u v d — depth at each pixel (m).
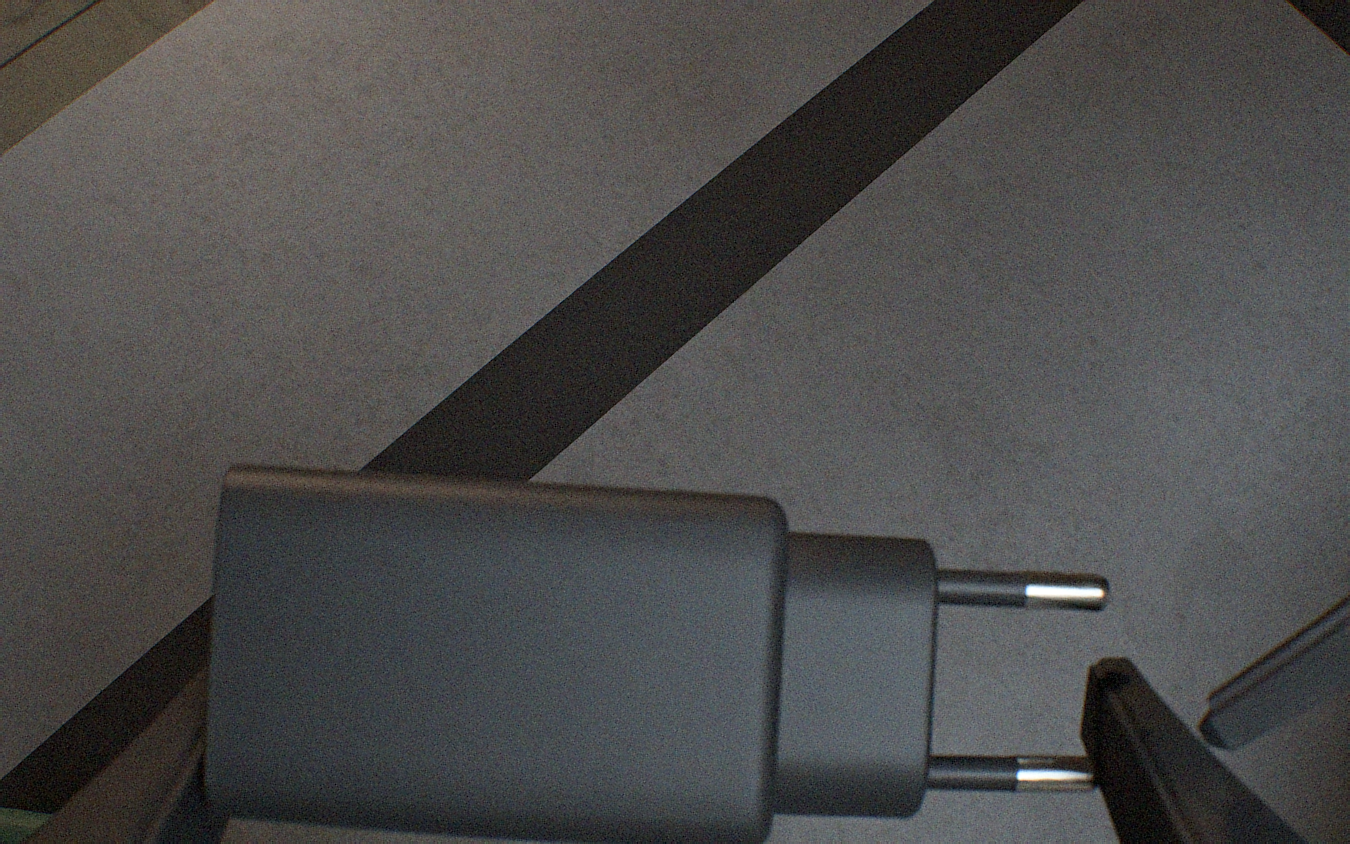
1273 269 0.519
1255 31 0.561
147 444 0.448
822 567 0.159
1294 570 0.477
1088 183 0.523
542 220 0.492
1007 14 0.547
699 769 0.144
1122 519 0.476
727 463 0.468
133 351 0.459
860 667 0.157
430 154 0.496
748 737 0.144
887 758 0.156
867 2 0.541
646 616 0.145
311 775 0.142
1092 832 0.437
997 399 0.487
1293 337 0.510
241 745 0.142
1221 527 0.479
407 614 0.144
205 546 0.439
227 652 0.143
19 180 0.476
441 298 0.477
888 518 0.467
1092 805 0.440
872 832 0.430
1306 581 0.476
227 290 0.470
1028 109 0.531
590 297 0.483
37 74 1.312
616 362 0.476
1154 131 0.535
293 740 0.142
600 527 0.146
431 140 0.498
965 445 0.479
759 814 0.144
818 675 0.157
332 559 0.144
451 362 0.470
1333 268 0.523
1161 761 0.148
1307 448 0.494
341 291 0.474
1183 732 0.153
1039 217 0.515
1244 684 0.131
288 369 0.462
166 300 0.466
